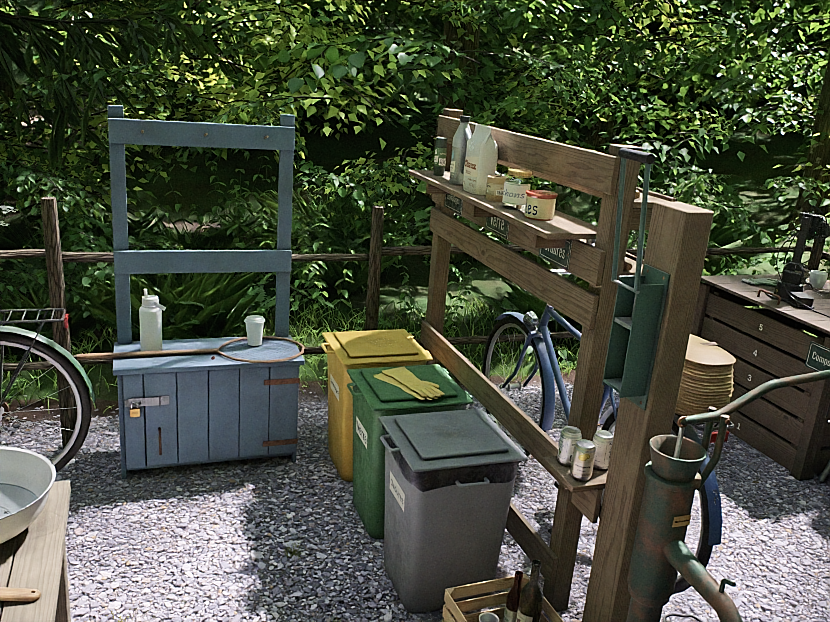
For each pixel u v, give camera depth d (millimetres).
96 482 3318
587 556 3077
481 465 2518
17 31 5767
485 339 4174
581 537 3203
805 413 3804
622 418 2251
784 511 3531
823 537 3365
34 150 6693
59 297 3315
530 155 2719
